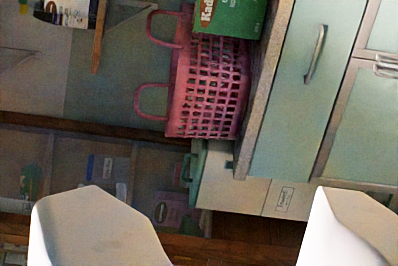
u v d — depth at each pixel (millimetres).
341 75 2147
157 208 2966
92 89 2843
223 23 2188
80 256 210
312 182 2373
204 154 2425
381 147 2298
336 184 2376
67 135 2839
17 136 2778
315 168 2342
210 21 2186
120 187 2766
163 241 2565
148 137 2844
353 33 2069
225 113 2292
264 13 2178
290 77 2155
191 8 2400
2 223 2524
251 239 2630
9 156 2941
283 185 2496
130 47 2737
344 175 2363
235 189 2510
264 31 2155
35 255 229
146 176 2984
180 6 2469
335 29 2063
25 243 2575
